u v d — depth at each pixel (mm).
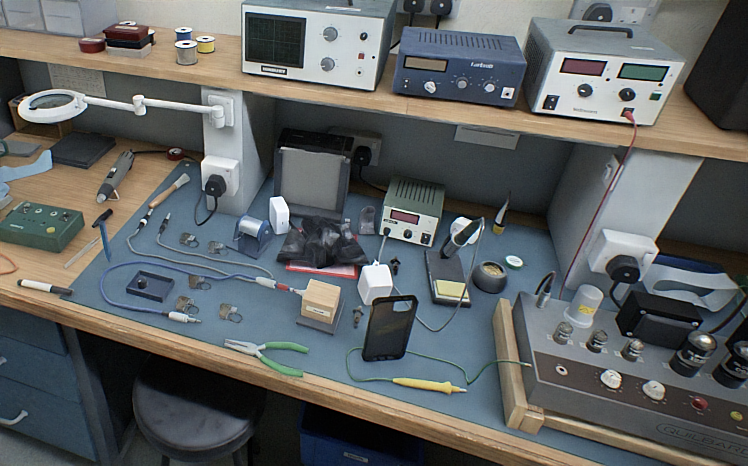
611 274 967
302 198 1306
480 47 989
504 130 979
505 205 1208
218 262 1158
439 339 975
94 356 1249
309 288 1007
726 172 1132
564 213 1185
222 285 1095
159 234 1228
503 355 901
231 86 1104
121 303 1048
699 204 1184
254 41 1048
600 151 1047
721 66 924
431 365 925
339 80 1033
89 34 1334
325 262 1119
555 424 814
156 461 1625
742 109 867
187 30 1297
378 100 1008
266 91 1081
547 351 830
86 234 1243
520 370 848
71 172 1488
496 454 808
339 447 1490
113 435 1435
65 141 1599
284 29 1012
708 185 1157
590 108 906
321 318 992
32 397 1380
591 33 958
